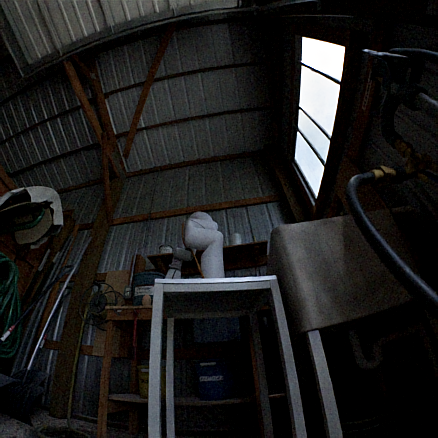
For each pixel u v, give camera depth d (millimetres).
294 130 2020
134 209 2638
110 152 2609
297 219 1957
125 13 1370
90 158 3001
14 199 1573
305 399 1131
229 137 2949
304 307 524
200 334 1017
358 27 718
